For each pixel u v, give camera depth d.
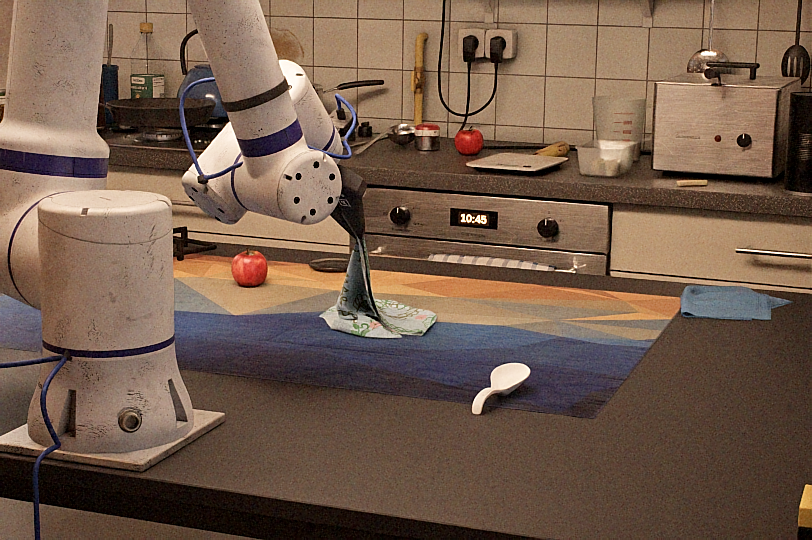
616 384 2.040
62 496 1.706
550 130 3.688
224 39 1.827
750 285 2.980
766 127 3.038
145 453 1.695
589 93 3.632
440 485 1.637
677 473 1.686
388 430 1.828
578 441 1.795
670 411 1.922
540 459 1.728
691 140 3.103
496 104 3.730
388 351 2.197
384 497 1.598
